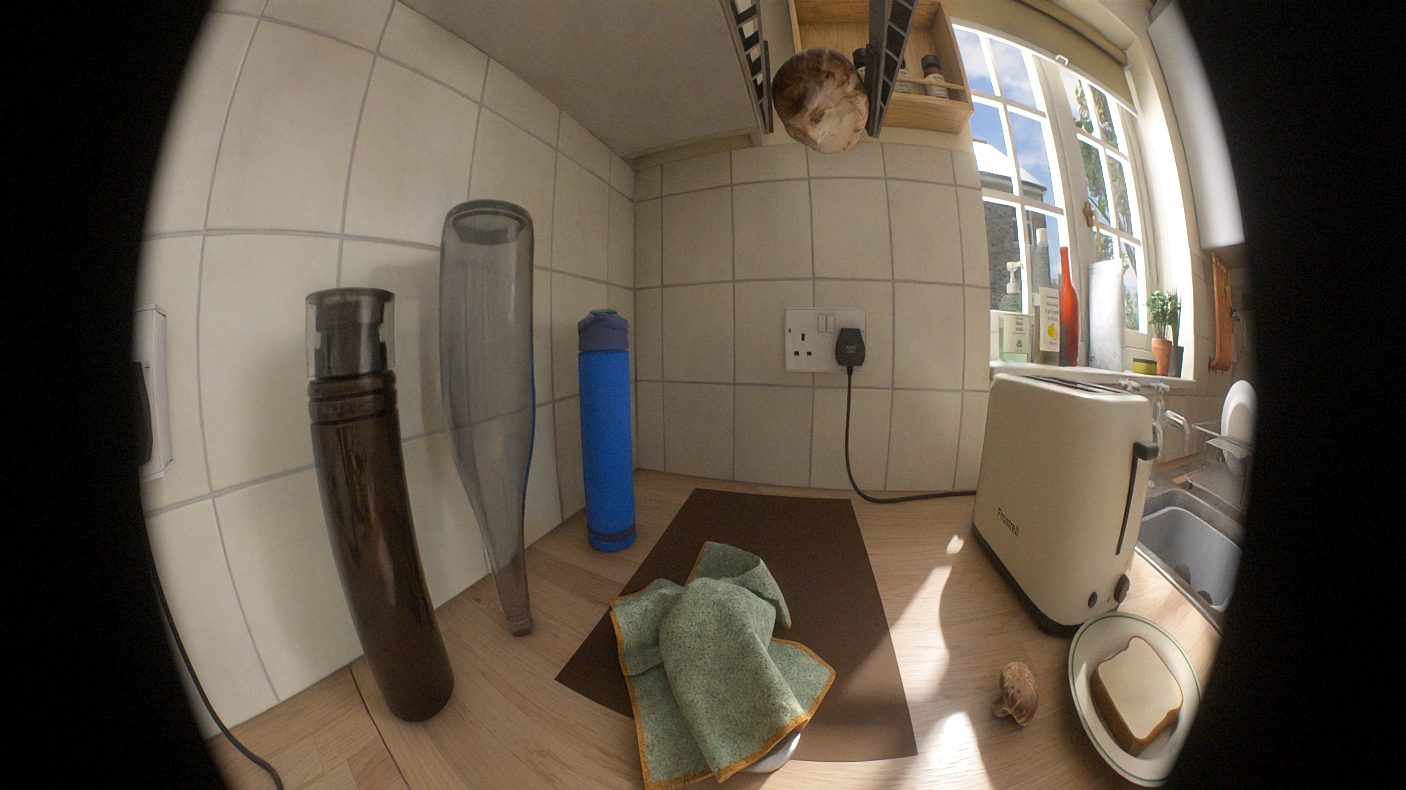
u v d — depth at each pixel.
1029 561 0.199
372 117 0.162
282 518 0.100
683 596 0.239
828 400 0.564
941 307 0.476
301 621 0.096
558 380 0.468
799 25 0.513
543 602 0.305
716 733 0.164
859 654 0.232
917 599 0.274
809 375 0.573
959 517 0.400
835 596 0.311
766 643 0.236
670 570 0.378
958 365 0.471
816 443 0.577
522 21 0.251
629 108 0.454
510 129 0.339
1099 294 0.376
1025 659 0.144
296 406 0.124
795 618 0.290
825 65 0.100
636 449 0.704
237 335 0.063
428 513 0.257
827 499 0.536
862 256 0.523
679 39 0.322
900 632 0.241
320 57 0.086
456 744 0.133
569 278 0.484
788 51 0.533
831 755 0.153
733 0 0.101
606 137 0.527
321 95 0.102
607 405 0.395
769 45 0.545
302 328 0.128
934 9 0.356
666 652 0.215
